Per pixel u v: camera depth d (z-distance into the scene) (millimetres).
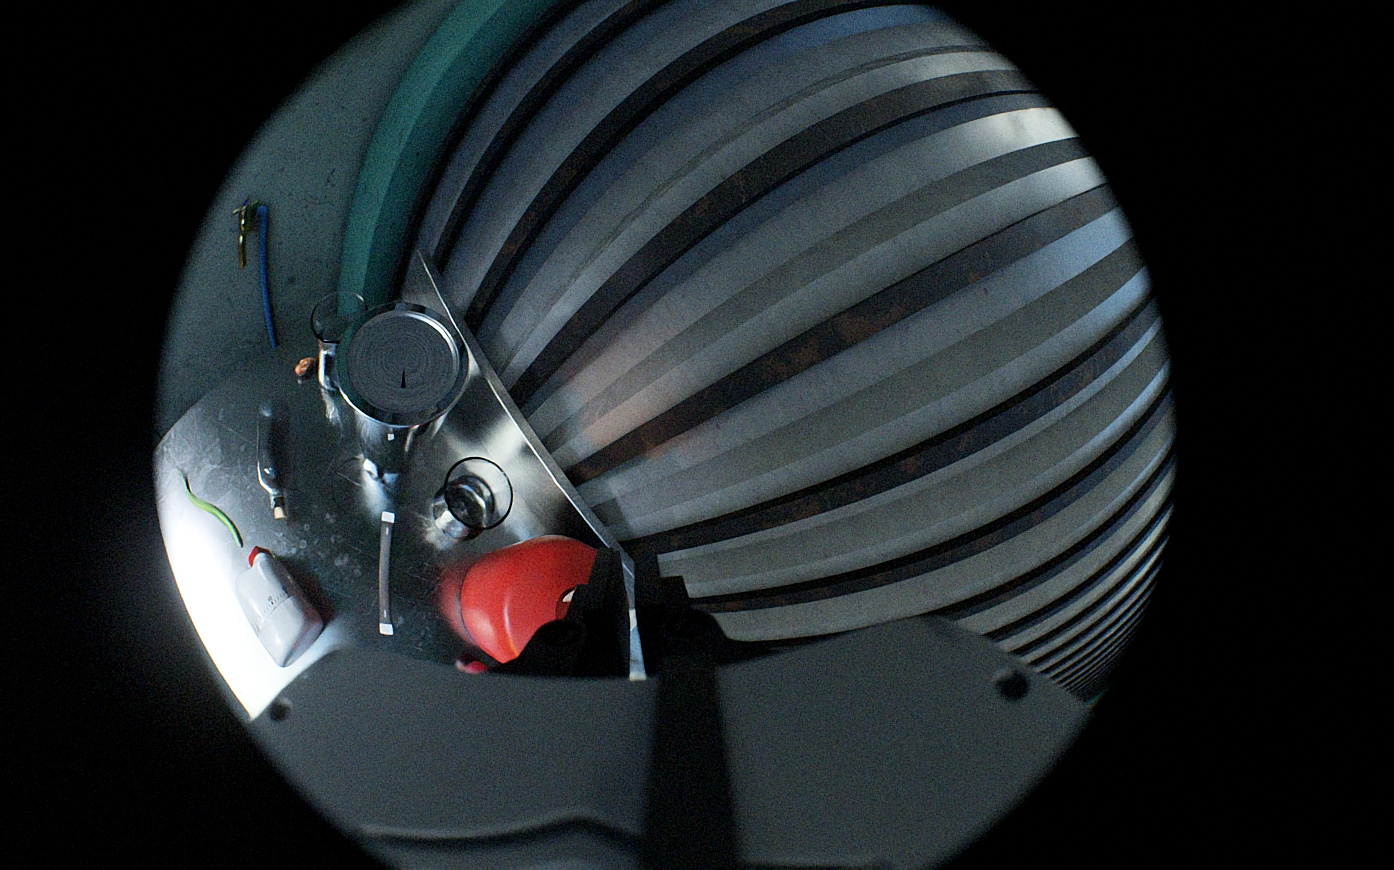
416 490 244
